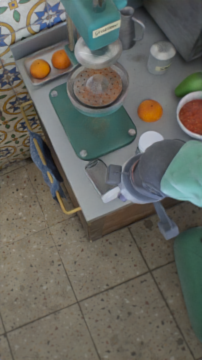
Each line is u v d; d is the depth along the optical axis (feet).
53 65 3.344
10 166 6.217
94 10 1.648
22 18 3.117
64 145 3.003
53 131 3.081
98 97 2.304
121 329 4.835
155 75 3.124
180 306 4.817
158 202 1.689
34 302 5.194
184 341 4.640
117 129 2.895
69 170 2.898
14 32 3.238
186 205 5.366
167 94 3.022
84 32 1.758
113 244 5.328
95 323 4.926
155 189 1.290
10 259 5.527
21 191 5.977
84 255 5.341
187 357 4.561
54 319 5.047
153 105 2.876
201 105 2.818
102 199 2.657
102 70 2.388
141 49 3.271
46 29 3.370
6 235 5.703
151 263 5.116
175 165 1.147
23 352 4.944
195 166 1.048
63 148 2.993
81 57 1.928
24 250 5.545
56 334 4.961
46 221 5.675
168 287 4.943
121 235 5.361
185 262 4.612
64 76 3.308
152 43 3.276
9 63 3.621
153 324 4.788
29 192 5.942
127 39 3.177
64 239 5.499
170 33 3.111
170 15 2.981
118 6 1.782
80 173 2.868
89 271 5.231
